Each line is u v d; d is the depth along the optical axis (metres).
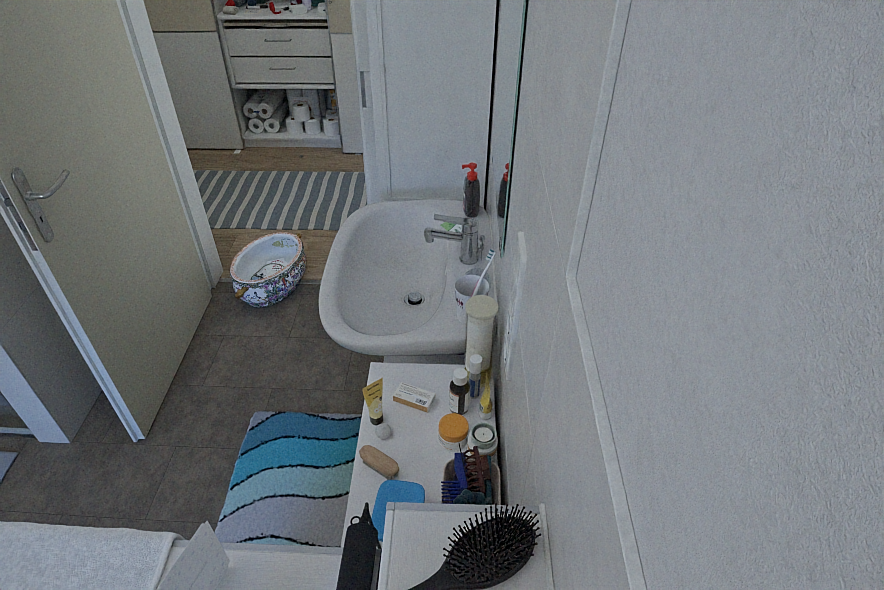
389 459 1.155
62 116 1.646
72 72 1.684
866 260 0.167
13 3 1.429
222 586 0.696
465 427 1.194
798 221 0.202
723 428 0.255
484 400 1.235
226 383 2.380
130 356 2.050
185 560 0.618
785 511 0.204
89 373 2.257
